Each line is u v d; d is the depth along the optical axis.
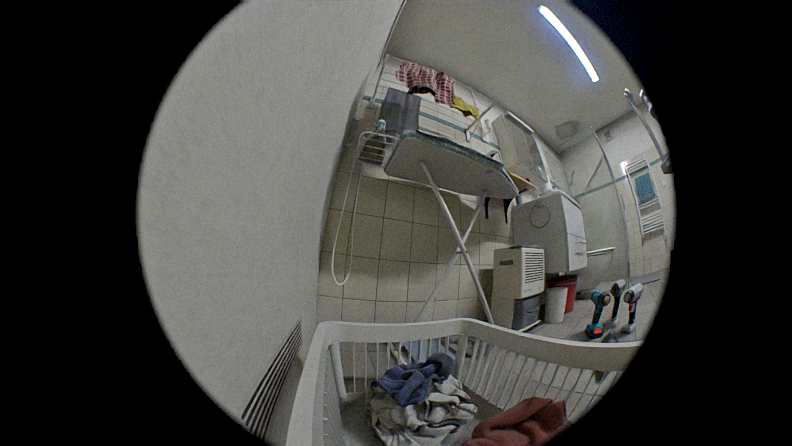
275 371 0.134
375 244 0.803
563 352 0.131
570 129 1.706
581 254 0.802
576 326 0.486
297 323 0.310
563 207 0.781
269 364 0.125
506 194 0.938
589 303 0.732
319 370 0.129
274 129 0.137
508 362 0.405
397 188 0.918
